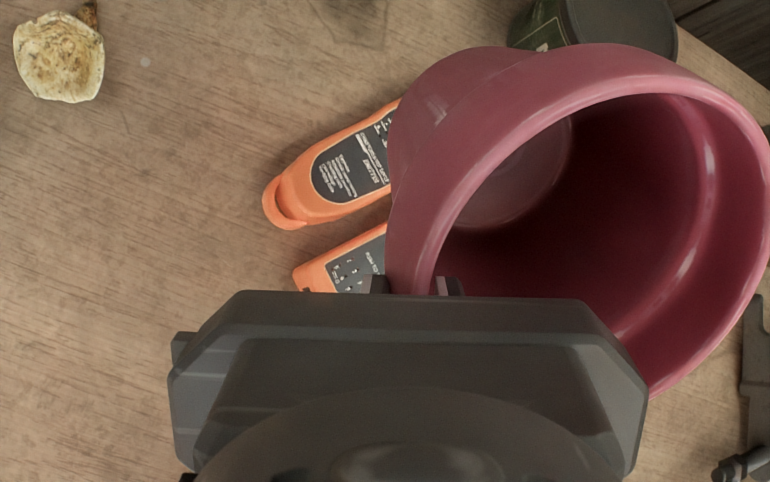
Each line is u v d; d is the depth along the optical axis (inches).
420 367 6.42
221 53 18.52
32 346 15.59
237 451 4.49
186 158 17.76
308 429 4.29
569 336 6.90
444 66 12.23
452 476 3.64
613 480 4.58
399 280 9.40
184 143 17.79
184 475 4.93
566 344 6.86
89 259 16.43
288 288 18.40
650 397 11.10
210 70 18.33
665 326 11.73
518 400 5.91
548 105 8.22
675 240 11.82
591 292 12.67
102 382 16.15
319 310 7.28
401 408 4.34
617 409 7.08
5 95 16.04
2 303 15.43
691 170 11.17
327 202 17.89
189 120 17.92
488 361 6.55
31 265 15.83
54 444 15.46
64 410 15.68
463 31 21.84
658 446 22.81
